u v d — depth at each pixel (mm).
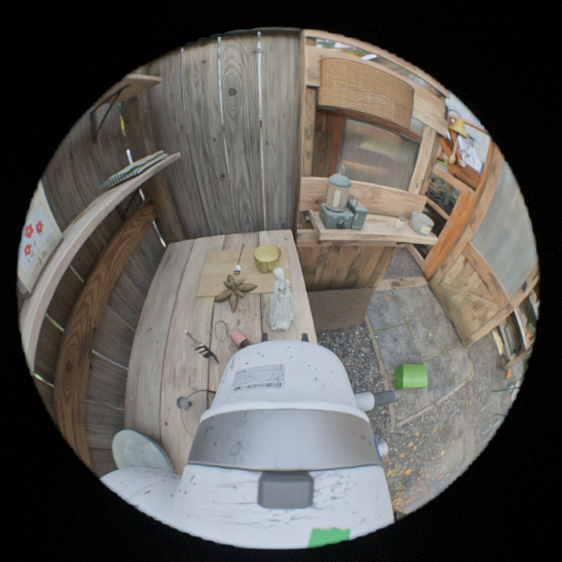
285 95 353
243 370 80
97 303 297
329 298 1182
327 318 1295
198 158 513
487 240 739
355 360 1212
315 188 589
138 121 274
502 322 969
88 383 222
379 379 1101
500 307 660
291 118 430
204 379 379
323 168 724
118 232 390
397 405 947
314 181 565
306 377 72
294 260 621
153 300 521
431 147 376
